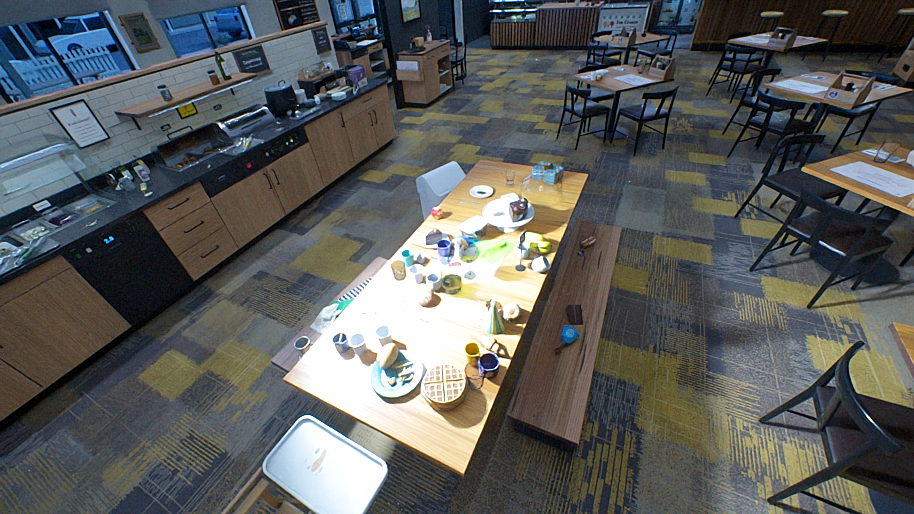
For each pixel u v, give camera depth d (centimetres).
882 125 454.9
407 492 188.9
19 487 207.5
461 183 285.1
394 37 602.0
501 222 222.0
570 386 178.6
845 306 252.9
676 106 561.4
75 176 291.7
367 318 185.9
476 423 140.0
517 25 919.1
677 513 172.0
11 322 223.6
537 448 199.8
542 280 195.9
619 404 214.5
